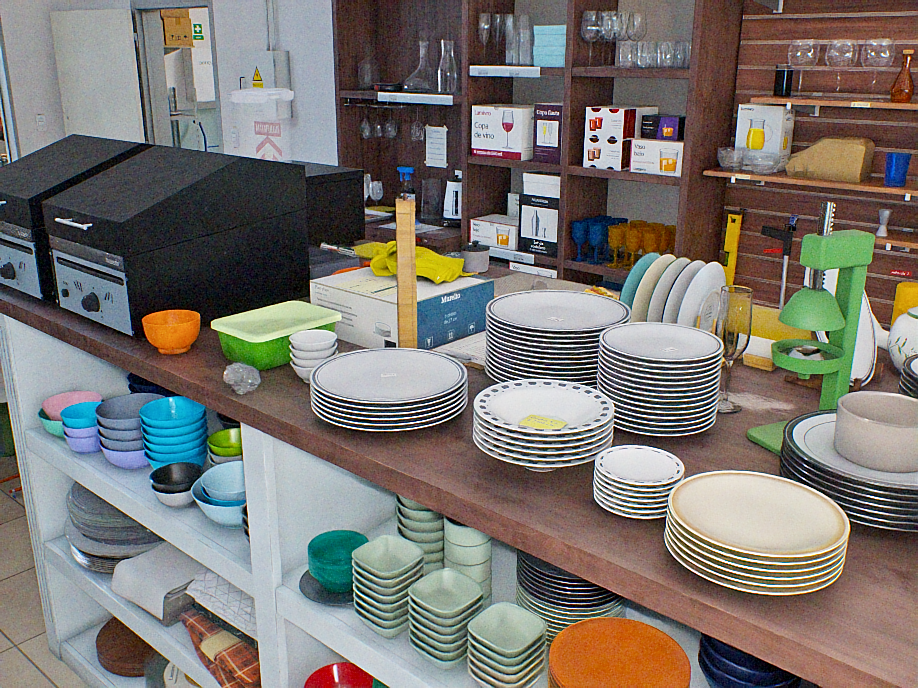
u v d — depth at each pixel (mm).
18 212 2124
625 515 1169
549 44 3790
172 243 1887
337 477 1837
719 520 1073
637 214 4062
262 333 1711
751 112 3454
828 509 1081
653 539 1141
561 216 3934
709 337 1473
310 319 1801
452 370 1544
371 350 1635
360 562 1543
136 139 6742
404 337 1671
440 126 4727
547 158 3935
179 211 1883
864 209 3385
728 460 1361
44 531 2559
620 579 1086
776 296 3699
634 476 1185
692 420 1409
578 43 3725
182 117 7629
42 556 2580
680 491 1122
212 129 8293
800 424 1294
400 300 1647
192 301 1955
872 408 1267
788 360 1346
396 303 1777
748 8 3501
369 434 1449
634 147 3630
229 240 1992
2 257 2264
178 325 1787
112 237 1833
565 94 3773
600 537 1145
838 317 1325
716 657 1378
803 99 3210
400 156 4979
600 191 4091
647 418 1442
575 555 1126
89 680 2570
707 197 3640
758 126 3450
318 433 1453
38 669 2655
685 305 1712
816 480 1187
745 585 1009
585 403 1353
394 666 1525
